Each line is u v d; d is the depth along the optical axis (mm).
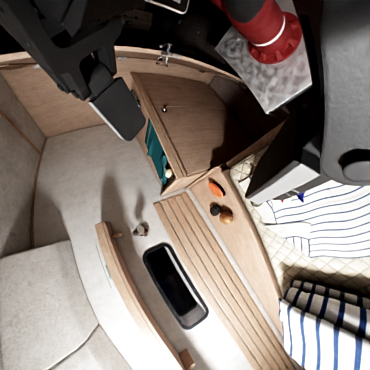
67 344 163
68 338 179
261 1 80
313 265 265
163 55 386
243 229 591
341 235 184
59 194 643
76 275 413
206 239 755
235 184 574
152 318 381
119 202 755
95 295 401
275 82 302
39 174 655
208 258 673
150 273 554
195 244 712
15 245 289
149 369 222
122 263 497
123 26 1445
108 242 480
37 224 479
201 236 753
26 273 236
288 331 200
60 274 340
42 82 452
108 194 763
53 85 524
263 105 381
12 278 187
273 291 439
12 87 331
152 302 462
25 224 407
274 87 314
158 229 723
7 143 353
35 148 652
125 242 623
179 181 622
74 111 837
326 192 226
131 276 522
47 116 693
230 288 572
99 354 194
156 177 949
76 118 915
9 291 156
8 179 348
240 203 554
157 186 904
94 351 194
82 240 548
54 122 790
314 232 266
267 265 453
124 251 592
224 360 279
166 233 720
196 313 493
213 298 522
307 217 289
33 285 229
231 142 866
